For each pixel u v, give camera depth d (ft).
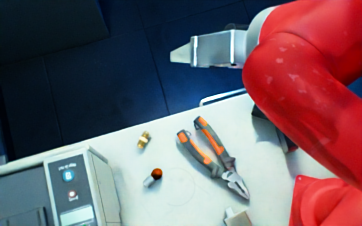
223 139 2.958
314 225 2.569
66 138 5.867
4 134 5.658
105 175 2.585
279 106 1.146
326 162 1.166
